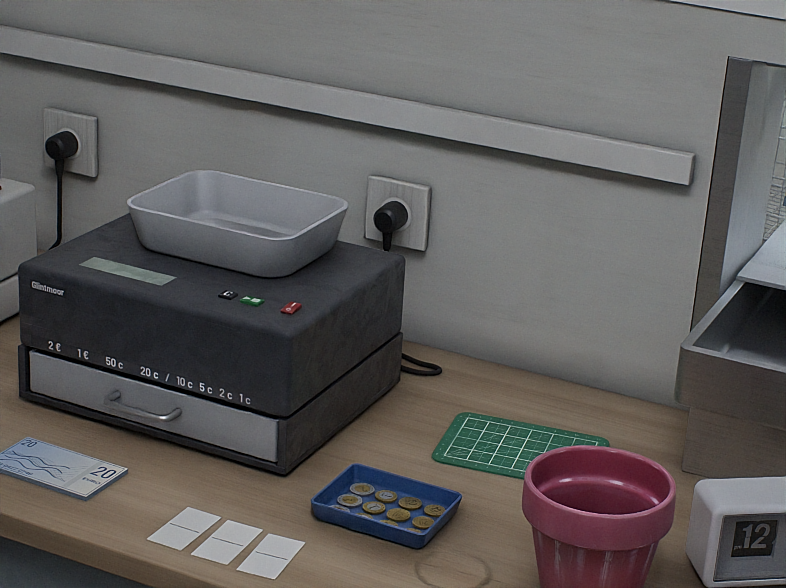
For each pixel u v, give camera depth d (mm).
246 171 2113
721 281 1870
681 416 1917
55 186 2263
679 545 1637
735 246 1899
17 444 1743
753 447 1739
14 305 2055
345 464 1756
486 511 1678
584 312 1958
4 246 2011
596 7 1831
